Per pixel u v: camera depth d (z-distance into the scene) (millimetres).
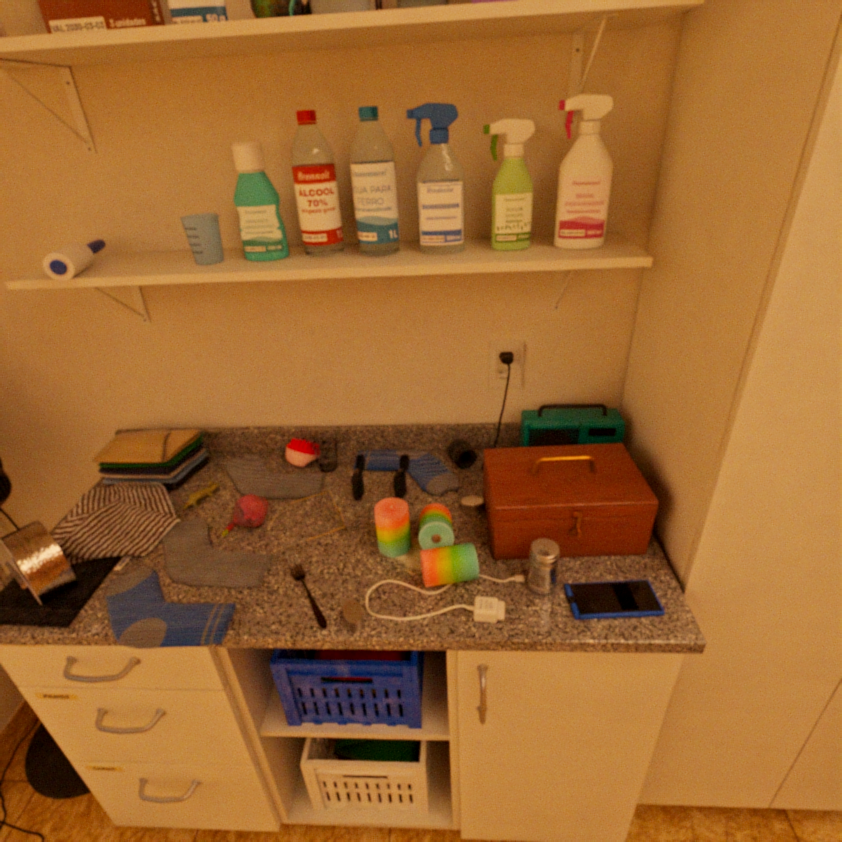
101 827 1468
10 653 1023
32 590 980
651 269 1105
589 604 927
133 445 1313
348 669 1080
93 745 1181
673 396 1005
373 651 1208
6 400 1420
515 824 1265
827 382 750
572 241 1000
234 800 1276
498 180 972
